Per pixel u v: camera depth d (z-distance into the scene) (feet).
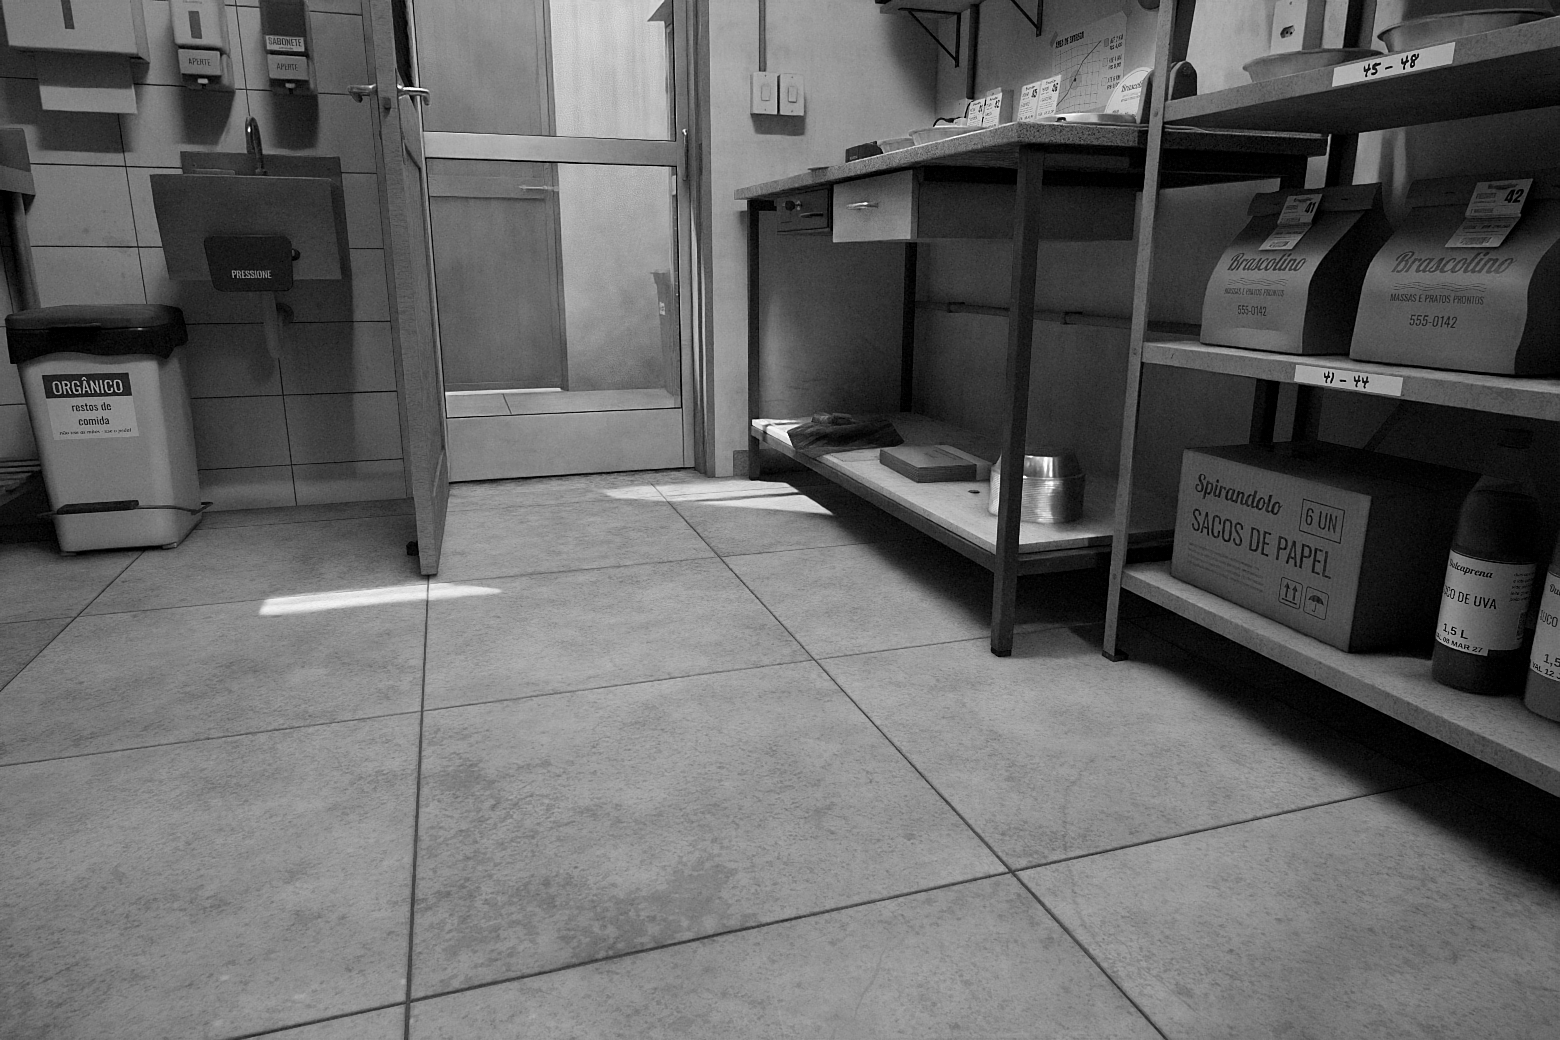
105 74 7.905
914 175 6.329
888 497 7.130
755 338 10.078
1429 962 3.272
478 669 5.593
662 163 10.072
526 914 3.499
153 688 5.333
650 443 10.730
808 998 3.104
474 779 4.408
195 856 3.832
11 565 7.465
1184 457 5.313
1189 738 4.807
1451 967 3.249
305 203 7.764
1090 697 5.257
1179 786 4.367
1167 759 4.604
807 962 3.263
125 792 4.291
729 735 4.823
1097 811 4.166
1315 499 4.517
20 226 7.962
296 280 8.870
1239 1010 3.060
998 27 9.158
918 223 6.421
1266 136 5.458
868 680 5.462
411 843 3.922
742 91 9.756
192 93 8.301
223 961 3.260
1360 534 4.304
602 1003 3.081
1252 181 6.438
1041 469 6.178
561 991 3.131
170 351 7.862
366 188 8.878
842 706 5.142
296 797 4.255
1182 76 5.881
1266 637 4.614
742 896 3.601
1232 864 3.802
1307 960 3.280
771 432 9.669
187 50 7.893
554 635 6.104
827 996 3.113
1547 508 4.838
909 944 3.351
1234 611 4.941
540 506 9.306
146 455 7.641
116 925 3.434
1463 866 3.794
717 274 10.098
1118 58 7.591
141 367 7.480
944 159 5.878
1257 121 4.963
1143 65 7.338
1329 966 3.252
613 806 4.193
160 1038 2.937
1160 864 3.800
